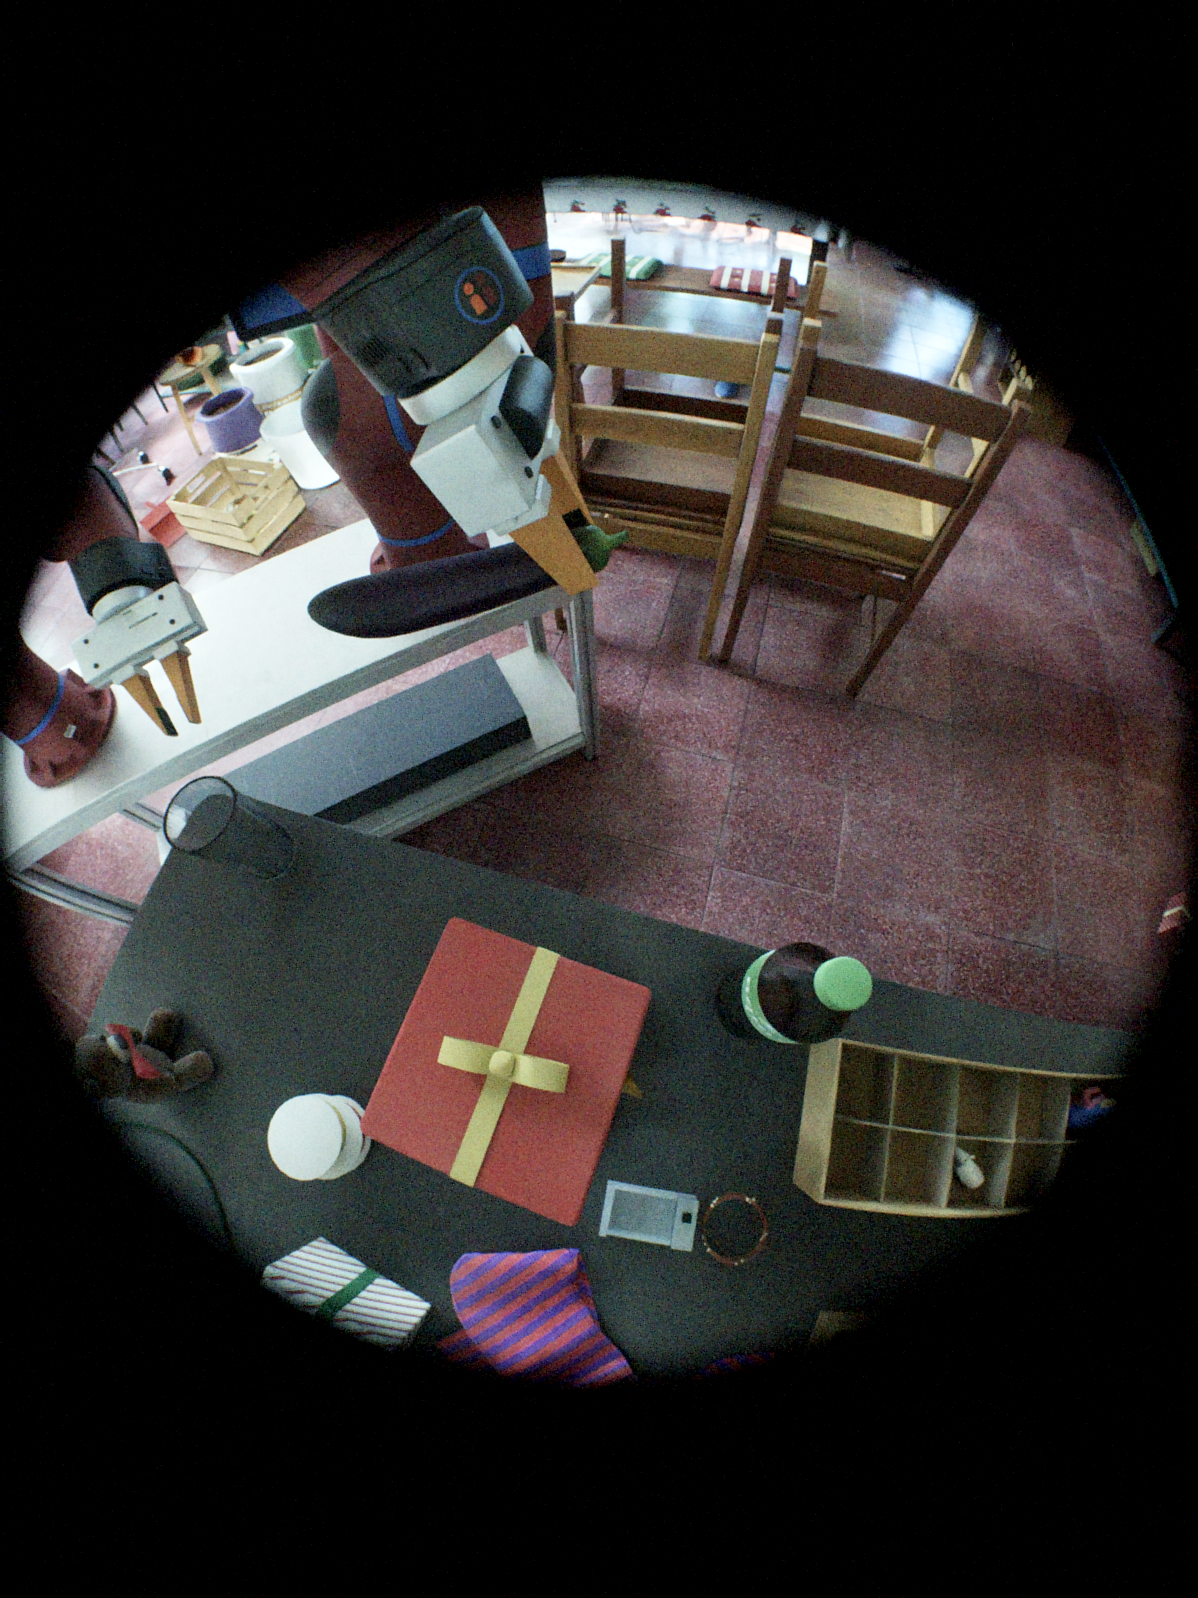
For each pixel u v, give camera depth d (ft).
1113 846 4.289
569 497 1.127
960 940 4.009
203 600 2.841
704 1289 1.305
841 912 4.143
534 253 1.438
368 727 4.013
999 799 4.524
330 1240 1.360
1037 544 6.005
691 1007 1.649
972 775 4.633
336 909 1.804
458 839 4.481
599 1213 1.404
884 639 4.271
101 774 2.358
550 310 1.638
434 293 0.593
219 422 5.815
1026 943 3.971
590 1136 1.143
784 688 5.076
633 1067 1.578
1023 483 6.573
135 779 2.358
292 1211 1.392
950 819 4.456
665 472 4.164
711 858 4.361
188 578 6.029
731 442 3.266
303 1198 1.411
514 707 4.061
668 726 4.919
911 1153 1.429
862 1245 1.332
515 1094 1.184
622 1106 1.531
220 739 2.467
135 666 1.603
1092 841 4.320
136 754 2.401
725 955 1.715
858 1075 1.535
